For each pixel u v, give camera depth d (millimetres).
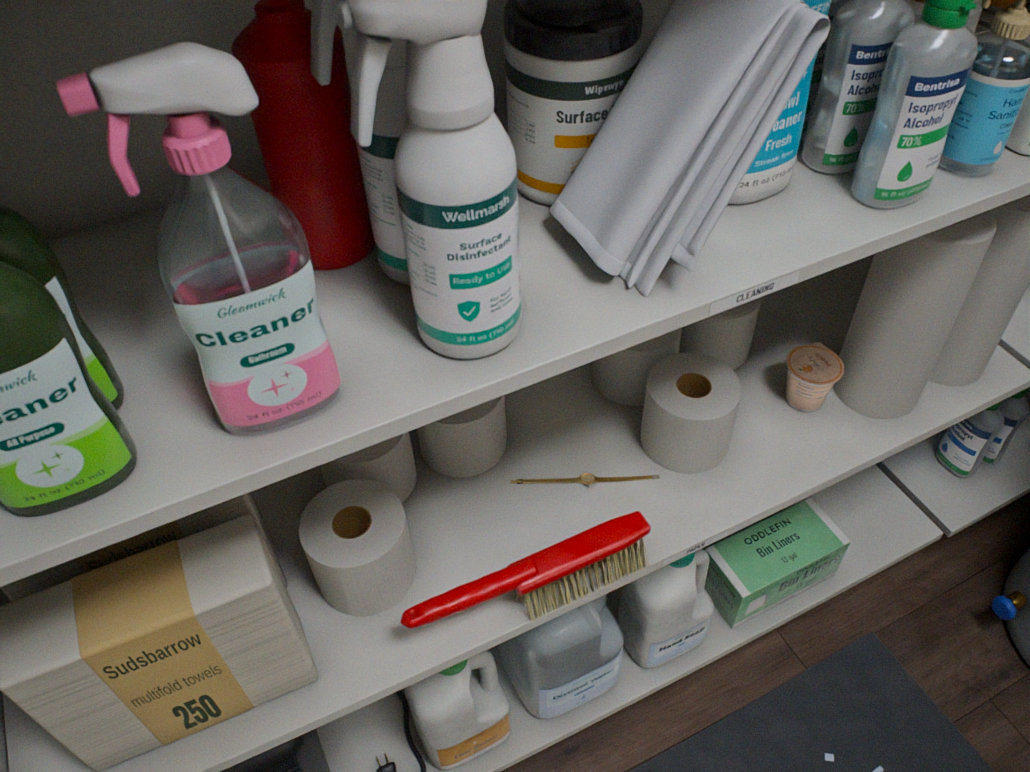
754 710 1318
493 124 511
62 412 488
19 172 709
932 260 878
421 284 576
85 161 729
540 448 1047
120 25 670
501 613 891
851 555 1354
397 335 640
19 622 678
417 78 478
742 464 1017
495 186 518
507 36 668
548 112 682
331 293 677
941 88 647
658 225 638
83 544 525
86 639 665
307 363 549
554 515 976
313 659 861
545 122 689
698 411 947
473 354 610
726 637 1264
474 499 996
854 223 719
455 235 532
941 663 1361
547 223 733
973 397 1078
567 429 1067
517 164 744
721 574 1240
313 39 539
